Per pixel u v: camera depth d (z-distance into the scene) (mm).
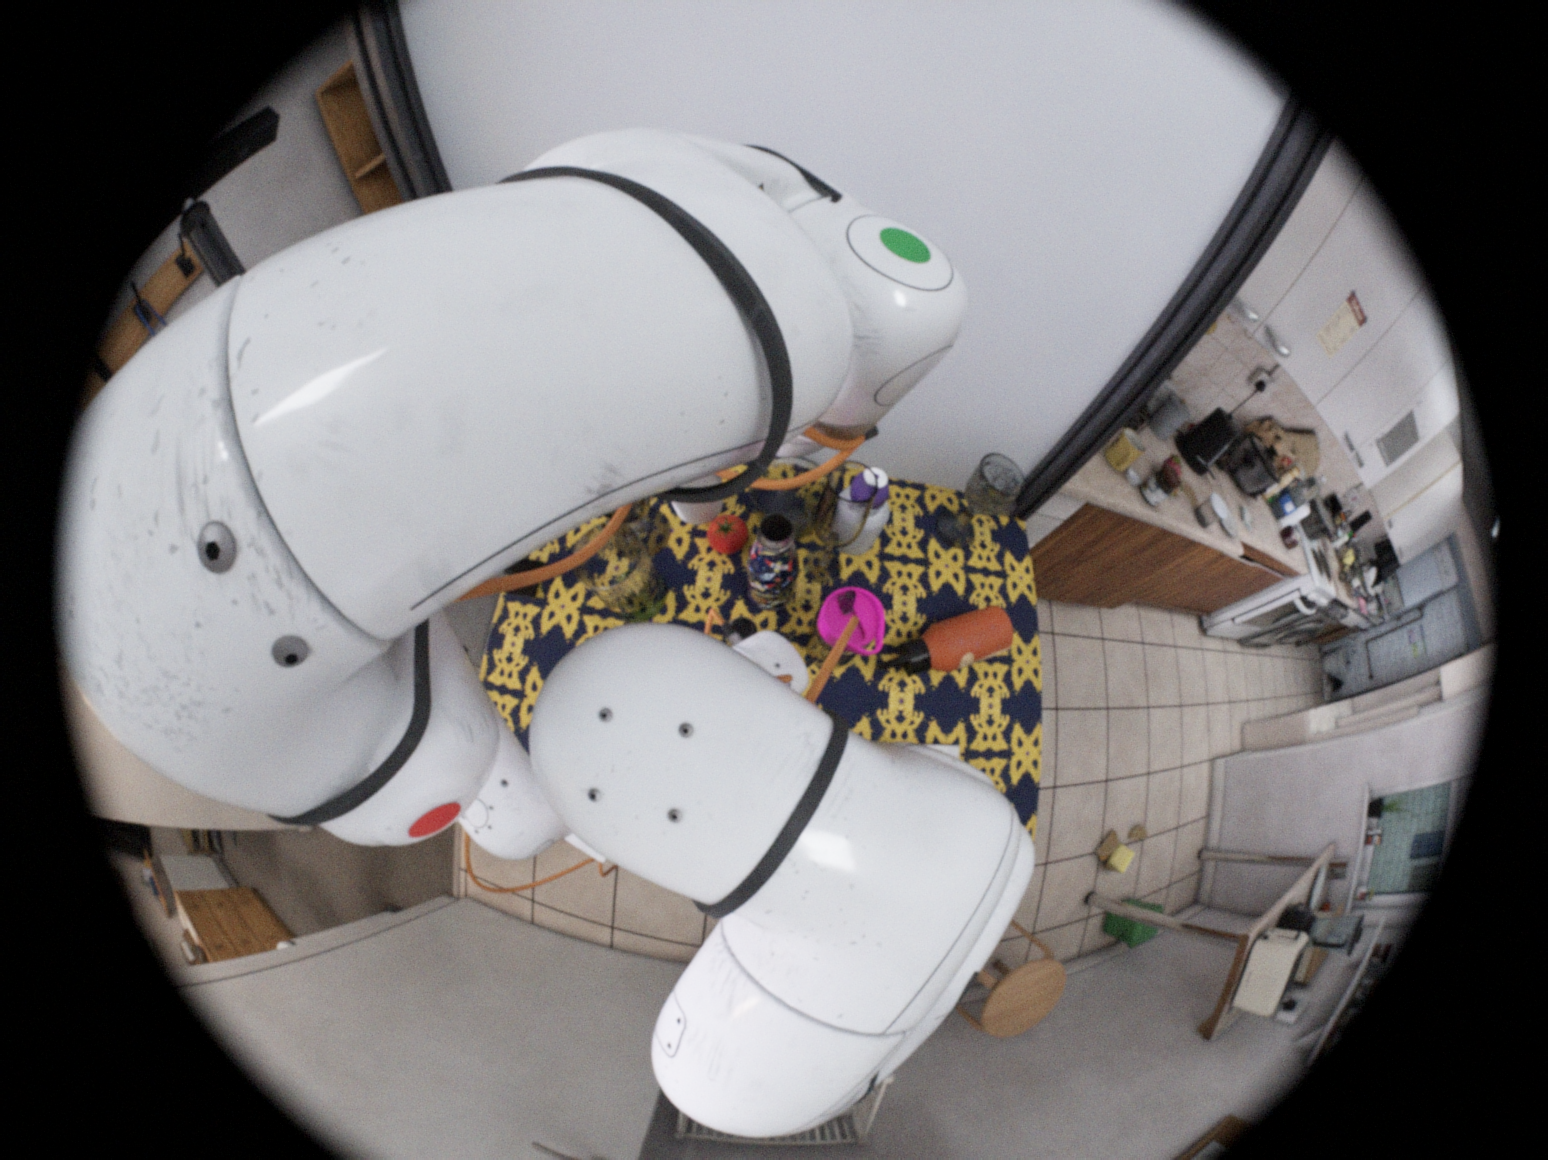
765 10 77
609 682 90
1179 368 800
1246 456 765
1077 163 147
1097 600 1415
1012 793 478
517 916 1030
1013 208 217
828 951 73
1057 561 1174
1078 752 1349
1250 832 843
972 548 614
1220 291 161
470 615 1227
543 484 52
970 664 503
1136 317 265
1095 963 889
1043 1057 465
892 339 118
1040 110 115
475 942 755
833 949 73
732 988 76
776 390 69
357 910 842
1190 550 911
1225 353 640
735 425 76
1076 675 1471
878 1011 64
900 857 79
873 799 85
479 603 1277
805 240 69
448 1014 386
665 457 71
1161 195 128
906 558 601
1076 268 248
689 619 554
